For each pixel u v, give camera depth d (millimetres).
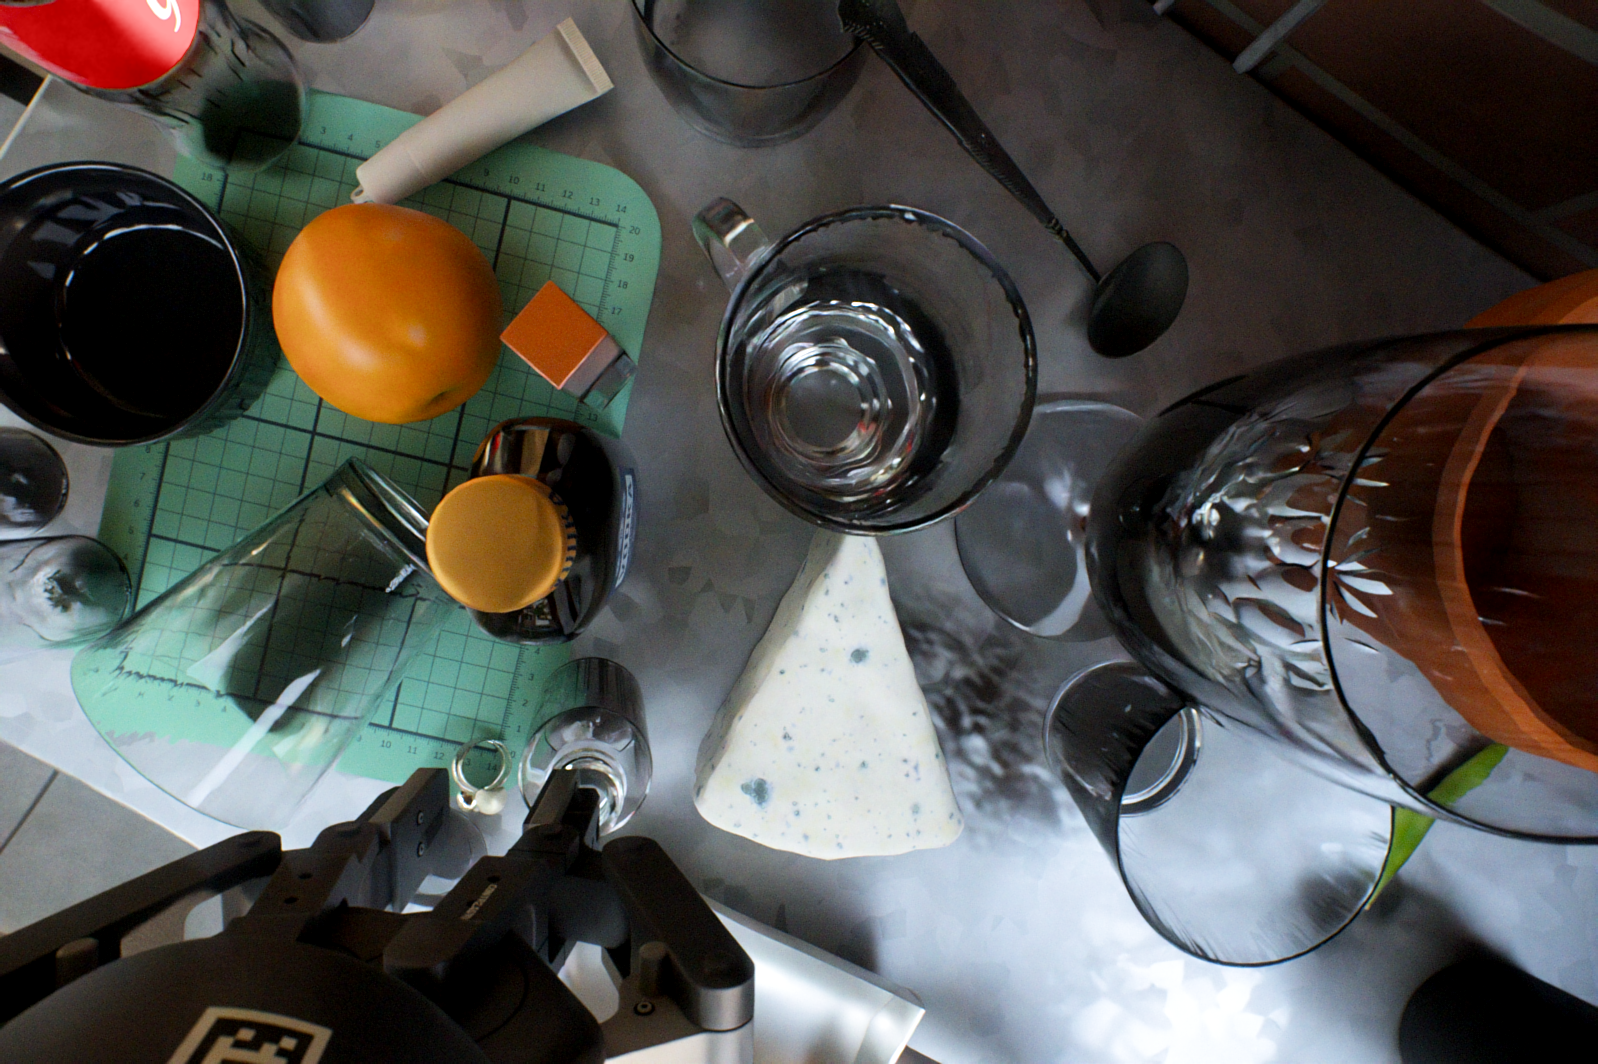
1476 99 323
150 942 172
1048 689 373
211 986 107
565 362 262
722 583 363
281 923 153
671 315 356
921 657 369
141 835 1199
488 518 215
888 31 288
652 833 367
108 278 334
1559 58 298
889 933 375
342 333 279
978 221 361
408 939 150
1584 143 320
